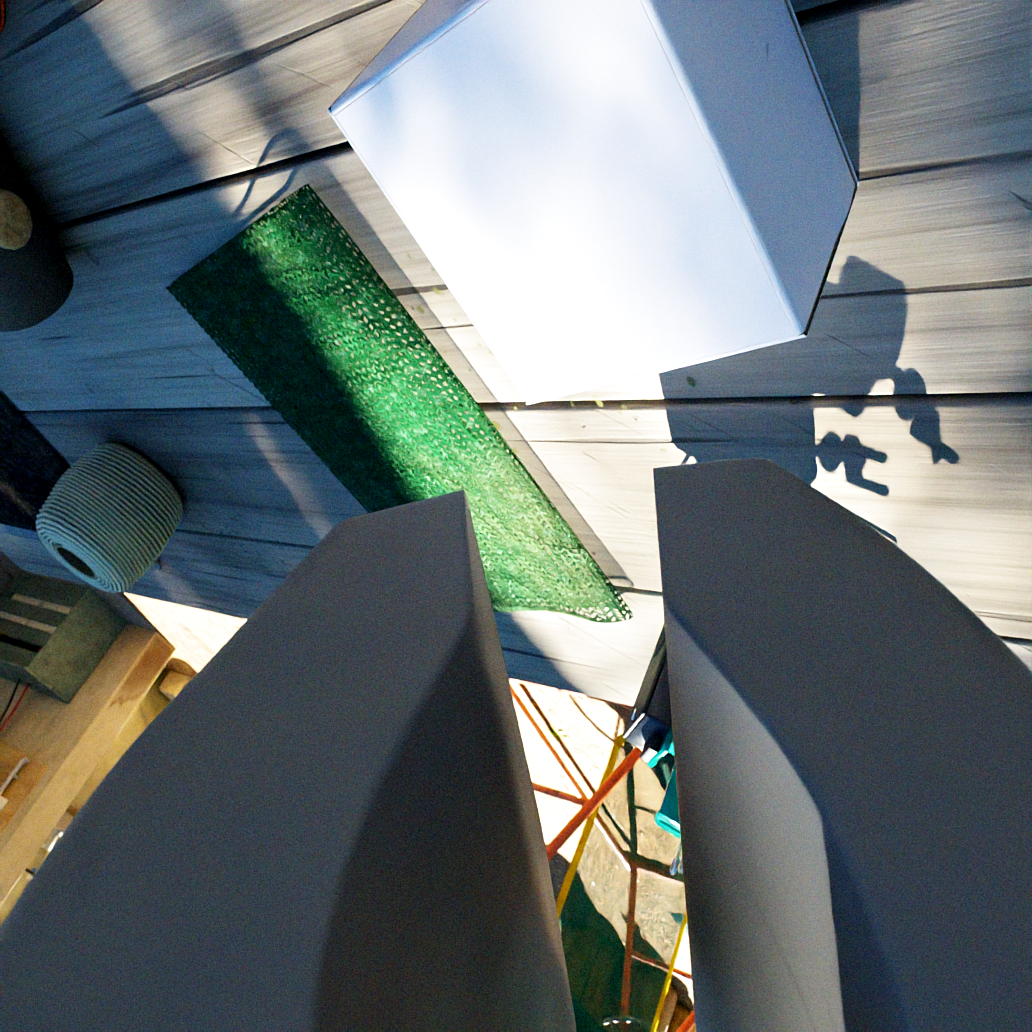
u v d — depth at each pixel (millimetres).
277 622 76
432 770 65
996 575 343
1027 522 317
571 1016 111
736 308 226
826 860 50
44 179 450
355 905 52
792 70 227
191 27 331
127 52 356
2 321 461
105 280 496
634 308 242
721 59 200
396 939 59
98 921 52
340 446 501
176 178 400
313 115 334
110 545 619
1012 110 224
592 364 266
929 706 54
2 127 434
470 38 205
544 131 214
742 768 62
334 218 362
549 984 99
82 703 4570
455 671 68
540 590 522
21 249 443
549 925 99
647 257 227
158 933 50
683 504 82
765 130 214
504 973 83
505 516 465
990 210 245
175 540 762
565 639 555
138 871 54
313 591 80
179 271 455
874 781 50
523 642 587
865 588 66
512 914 85
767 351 316
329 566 84
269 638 74
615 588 469
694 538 76
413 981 62
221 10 318
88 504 616
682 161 203
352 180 350
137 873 54
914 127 238
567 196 225
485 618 86
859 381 307
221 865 53
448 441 437
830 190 240
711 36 197
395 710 62
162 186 409
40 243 453
